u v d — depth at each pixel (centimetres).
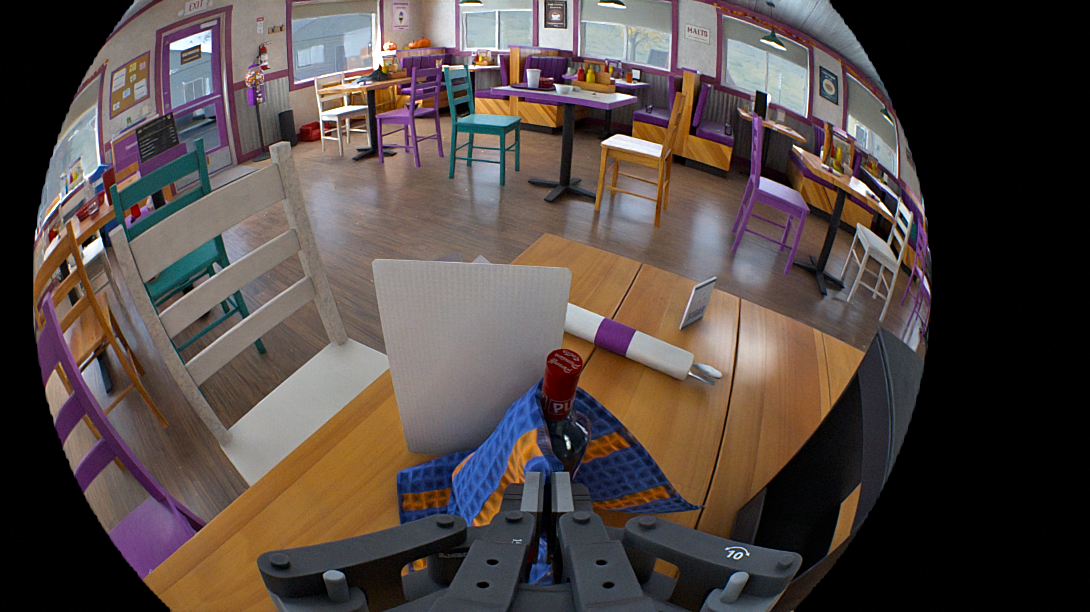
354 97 512.0
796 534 16.5
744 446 26.1
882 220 269.5
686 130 334.1
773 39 239.5
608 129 434.7
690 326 39.9
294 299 68.4
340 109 370.1
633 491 20.0
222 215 52.1
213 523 19.8
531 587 6.3
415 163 321.0
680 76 370.4
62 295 53.1
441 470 25.5
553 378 14.9
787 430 26.3
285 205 64.2
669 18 356.3
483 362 22.4
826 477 14.7
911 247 175.7
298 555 6.4
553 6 430.8
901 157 184.4
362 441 28.8
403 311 21.1
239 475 92.6
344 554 6.9
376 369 74.1
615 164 254.1
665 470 25.7
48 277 43.6
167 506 40.4
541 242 55.4
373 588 6.8
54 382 88.2
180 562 15.1
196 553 16.7
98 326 77.8
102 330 76.5
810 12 159.3
